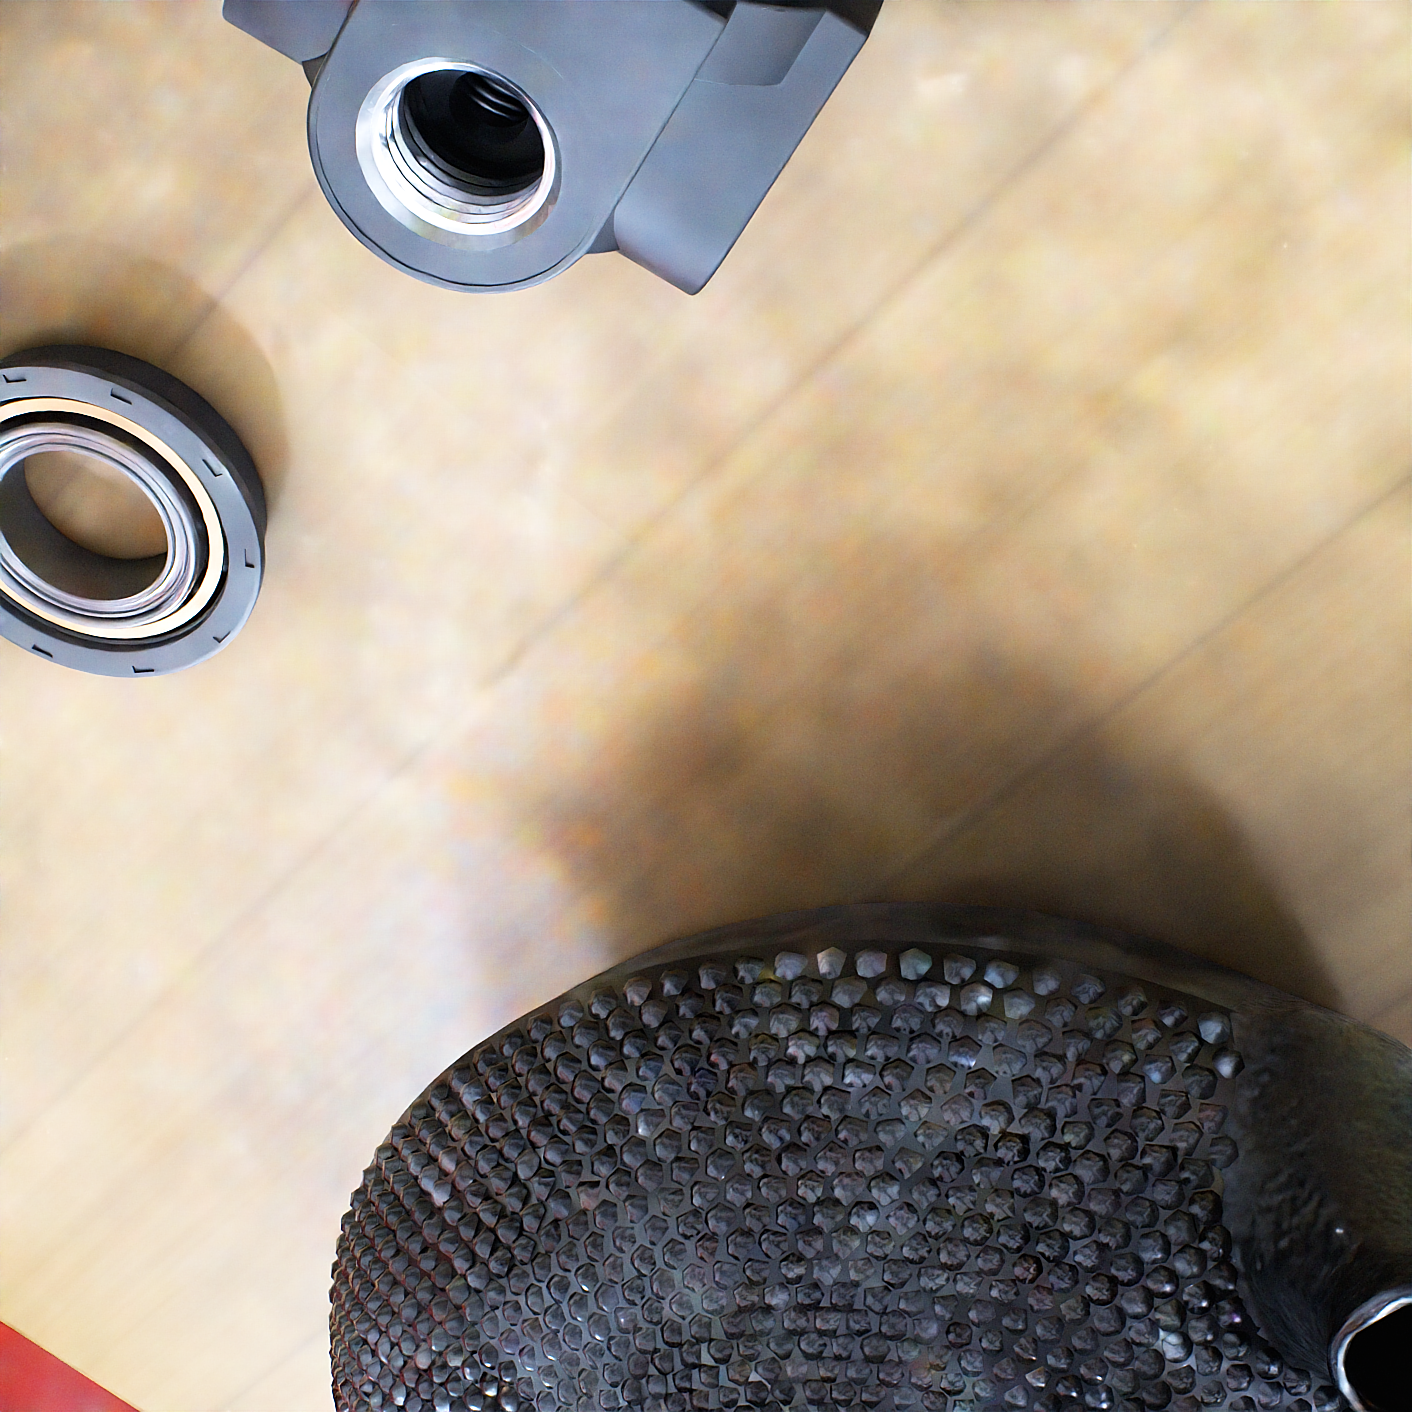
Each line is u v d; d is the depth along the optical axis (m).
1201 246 0.249
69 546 0.292
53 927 0.326
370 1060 0.329
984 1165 0.252
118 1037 0.335
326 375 0.275
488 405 0.273
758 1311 0.254
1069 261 0.252
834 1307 0.252
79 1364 0.373
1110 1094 0.255
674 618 0.283
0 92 0.264
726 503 0.274
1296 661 0.272
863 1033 0.259
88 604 0.288
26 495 0.289
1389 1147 0.248
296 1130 0.338
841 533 0.274
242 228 0.267
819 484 0.271
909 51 0.244
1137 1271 0.250
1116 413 0.260
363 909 0.315
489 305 0.267
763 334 0.263
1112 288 0.253
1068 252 0.252
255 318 0.273
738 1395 0.255
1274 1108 0.255
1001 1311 0.250
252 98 0.259
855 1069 0.257
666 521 0.277
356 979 0.322
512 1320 0.267
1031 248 0.252
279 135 0.261
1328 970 0.293
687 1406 0.257
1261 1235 0.249
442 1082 0.285
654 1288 0.258
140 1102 0.341
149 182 0.266
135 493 0.288
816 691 0.285
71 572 0.290
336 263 0.267
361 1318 0.288
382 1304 0.284
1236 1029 0.260
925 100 0.246
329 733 0.301
